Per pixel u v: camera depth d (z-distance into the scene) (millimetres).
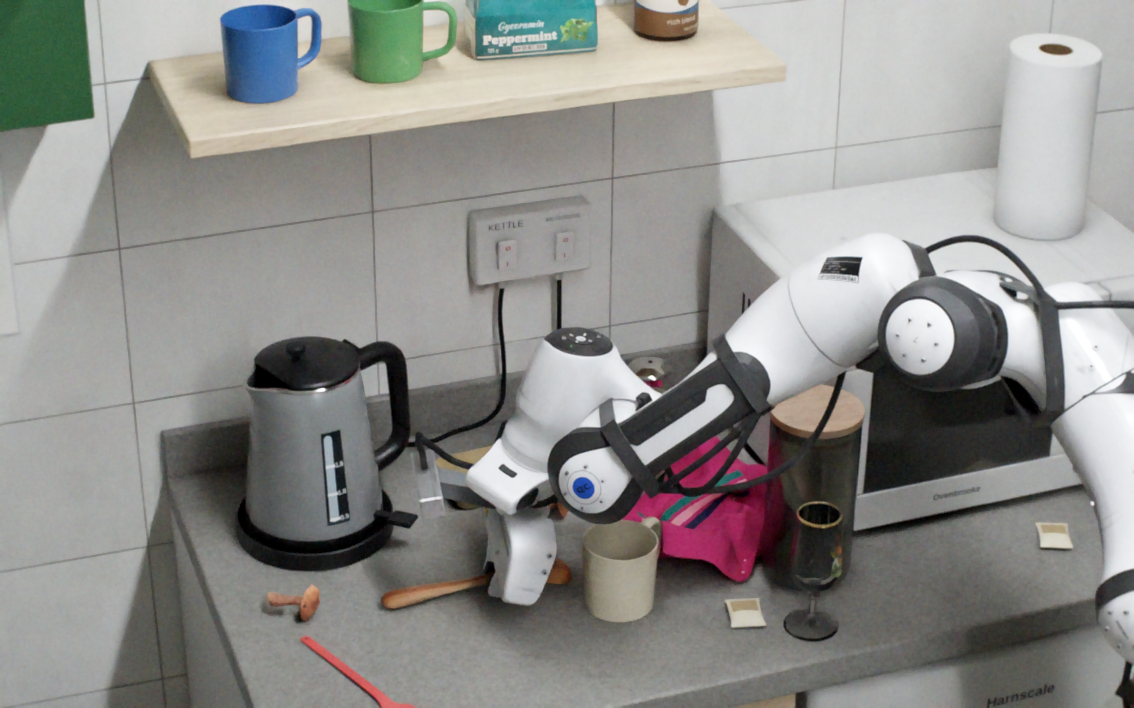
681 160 2702
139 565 2701
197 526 2549
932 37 2743
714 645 2350
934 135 2811
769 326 2136
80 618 2706
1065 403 1978
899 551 2509
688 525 2542
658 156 2688
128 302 2538
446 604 2415
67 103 2245
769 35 2664
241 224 2542
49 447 2587
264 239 2561
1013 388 2058
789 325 2127
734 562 2460
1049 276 2520
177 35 2413
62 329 2524
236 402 2645
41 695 2738
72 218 2468
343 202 2574
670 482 2177
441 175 2601
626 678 2298
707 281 2794
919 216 2662
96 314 2531
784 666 2317
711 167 2720
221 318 2588
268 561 2477
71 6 2200
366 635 2363
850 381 2420
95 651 2735
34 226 2456
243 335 2608
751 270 2596
